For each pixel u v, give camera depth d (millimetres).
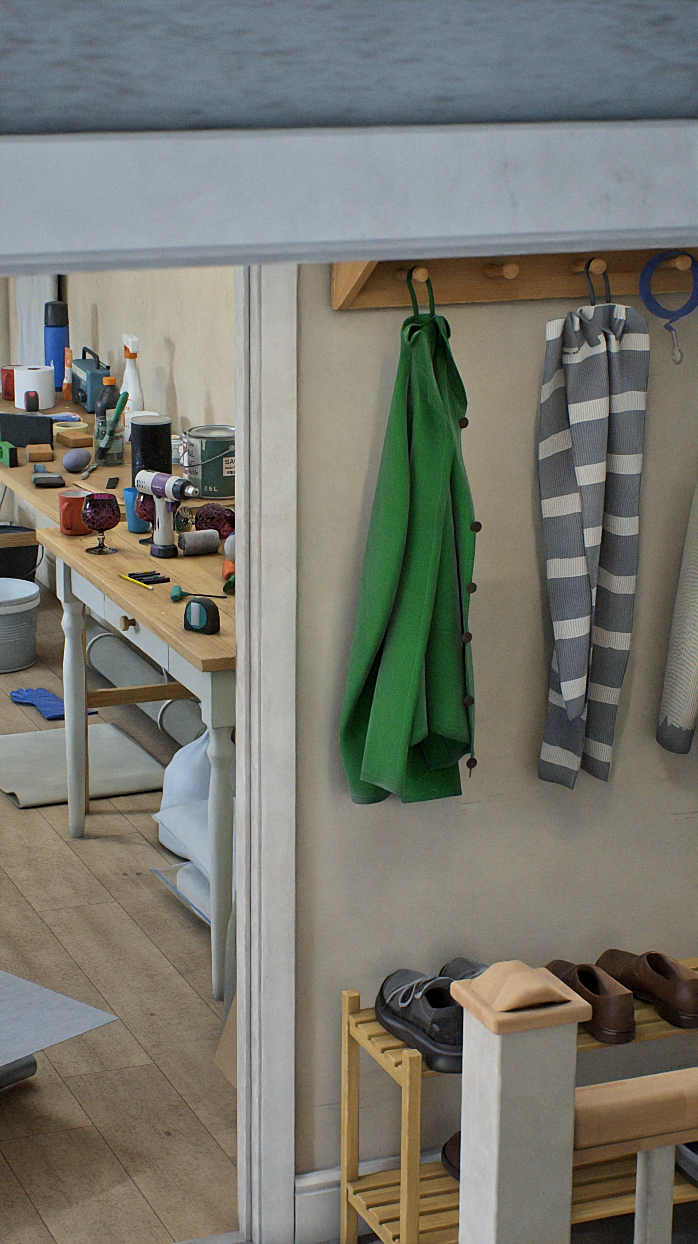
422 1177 4362
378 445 4096
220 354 6885
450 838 4322
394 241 1312
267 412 4002
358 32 1279
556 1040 2685
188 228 1261
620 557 4191
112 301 7741
